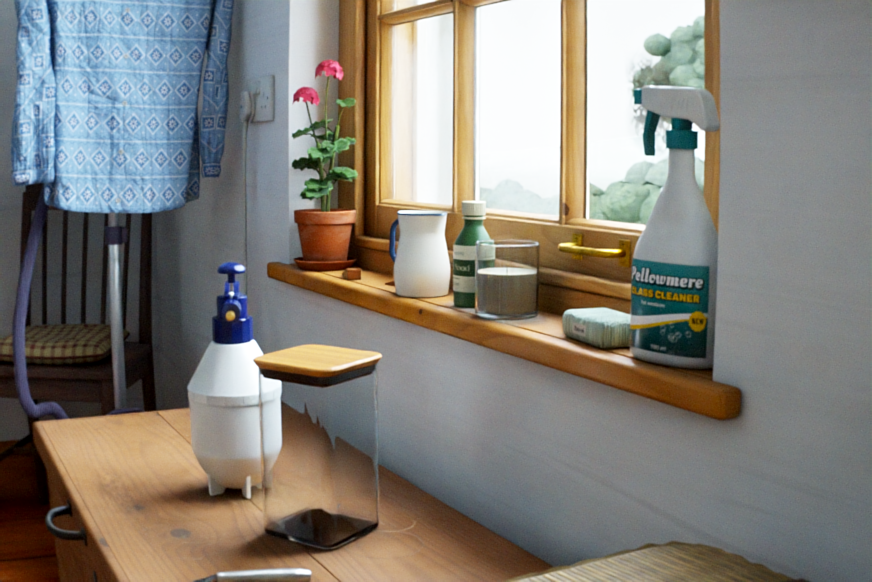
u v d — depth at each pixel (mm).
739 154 912
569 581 767
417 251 1470
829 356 831
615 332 1099
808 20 824
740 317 924
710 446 967
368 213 1858
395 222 1540
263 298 2052
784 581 746
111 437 1542
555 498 1201
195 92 2052
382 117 1811
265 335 2054
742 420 927
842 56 795
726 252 936
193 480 1352
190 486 1327
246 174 2106
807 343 853
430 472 1472
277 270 1884
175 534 1151
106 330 2440
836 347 824
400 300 1462
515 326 1256
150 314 2565
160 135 2030
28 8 1870
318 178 1922
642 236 1036
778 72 861
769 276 889
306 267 1795
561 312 1331
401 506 1272
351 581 1038
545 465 1216
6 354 2242
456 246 1381
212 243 2345
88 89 1967
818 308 840
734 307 931
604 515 1119
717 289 949
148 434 1567
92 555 1140
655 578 762
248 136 2085
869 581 792
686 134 994
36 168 1930
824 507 839
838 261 818
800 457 864
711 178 1099
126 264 2570
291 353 1169
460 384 1382
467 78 1571
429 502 1288
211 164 2082
